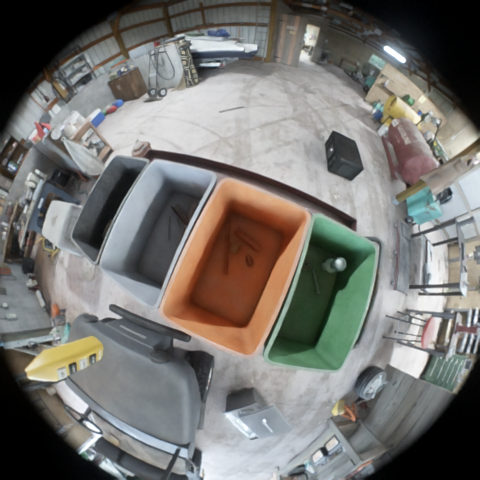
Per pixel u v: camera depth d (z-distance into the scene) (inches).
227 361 43.57
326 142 62.86
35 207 29.15
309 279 20.04
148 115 73.65
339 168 55.60
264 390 40.36
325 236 17.25
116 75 52.47
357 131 71.07
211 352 44.32
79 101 46.37
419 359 34.42
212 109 71.23
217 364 43.23
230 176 23.70
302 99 77.26
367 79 79.21
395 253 50.14
